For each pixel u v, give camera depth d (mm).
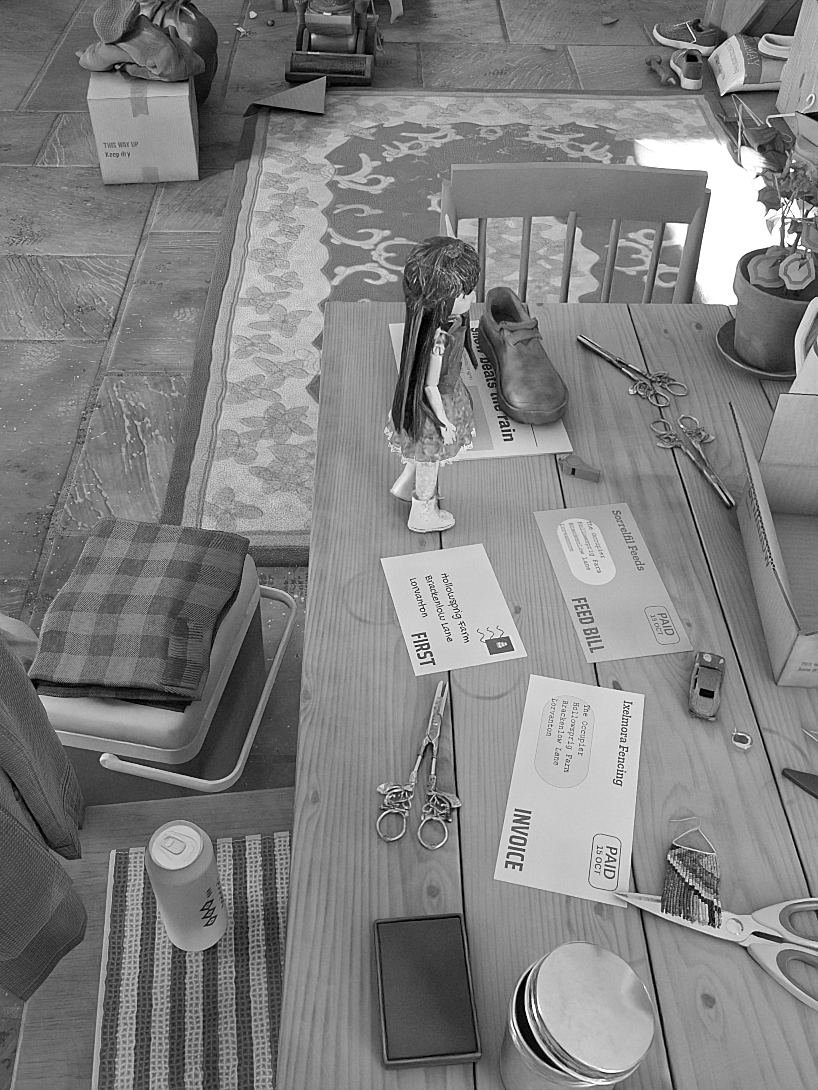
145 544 1632
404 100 3814
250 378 2595
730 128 3699
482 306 1488
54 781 995
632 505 1198
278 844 1208
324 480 1218
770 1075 765
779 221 3139
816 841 900
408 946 816
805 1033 787
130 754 1523
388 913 847
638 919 847
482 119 3710
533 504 1196
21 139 3553
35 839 837
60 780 1019
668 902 848
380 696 1000
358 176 3379
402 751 956
